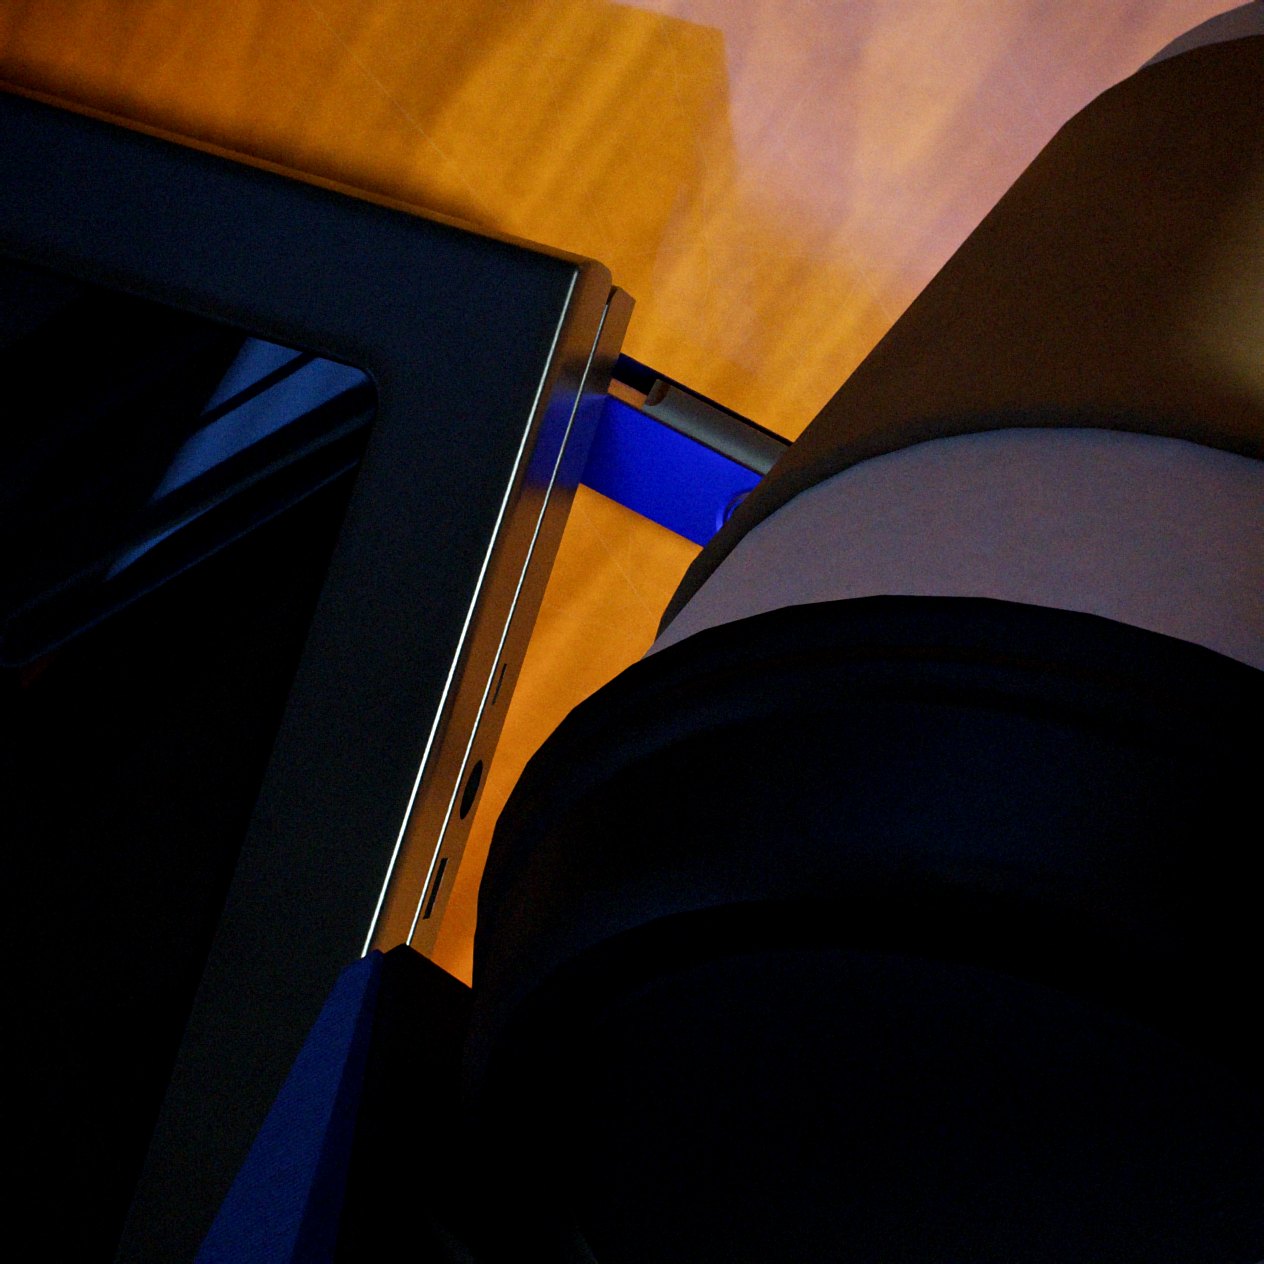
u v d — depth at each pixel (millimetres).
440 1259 179
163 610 414
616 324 433
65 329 418
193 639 414
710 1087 162
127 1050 413
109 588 416
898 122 416
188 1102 409
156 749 414
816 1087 159
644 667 163
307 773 407
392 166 445
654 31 419
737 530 183
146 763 414
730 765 155
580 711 167
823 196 426
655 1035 161
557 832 165
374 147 444
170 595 414
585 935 156
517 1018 161
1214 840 145
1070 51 403
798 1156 164
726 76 420
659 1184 170
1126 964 143
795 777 151
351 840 406
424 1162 182
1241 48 213
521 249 405
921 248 426
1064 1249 161
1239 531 161
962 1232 163
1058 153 212
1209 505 163
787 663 156
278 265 410
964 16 404
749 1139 164
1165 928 142
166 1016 413
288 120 445
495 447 405
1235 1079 144
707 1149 166
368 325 408
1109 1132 153
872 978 152
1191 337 175
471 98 434
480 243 406
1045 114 409
